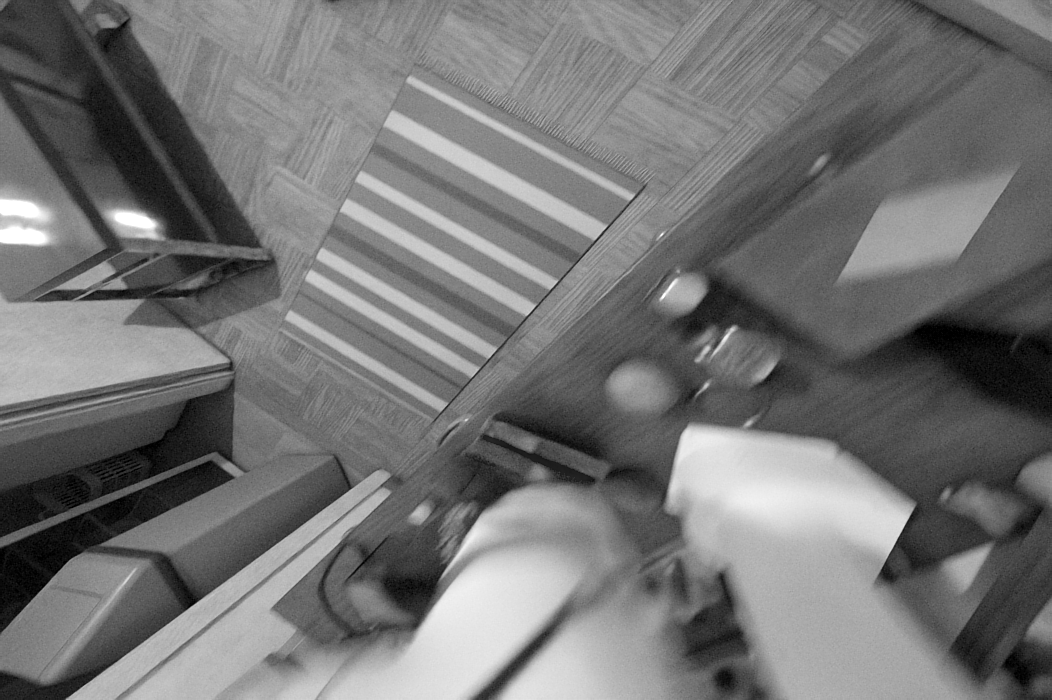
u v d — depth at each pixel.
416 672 0.073
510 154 0.970
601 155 0.922
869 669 0.137
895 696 0.128
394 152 1.047
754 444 0.296
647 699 0.064
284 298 1.329
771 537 0.213
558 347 0.329
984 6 0.618
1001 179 0.170
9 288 1.010
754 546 0.213
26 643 0.832
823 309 0.206
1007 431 0.262
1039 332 0.181
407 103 0.995
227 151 1.192
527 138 0.947
